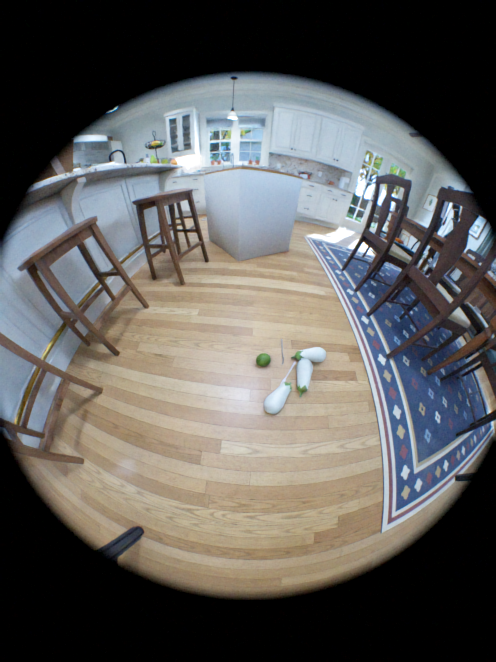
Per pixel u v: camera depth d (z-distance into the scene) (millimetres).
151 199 555
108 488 300
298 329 847
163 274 1143
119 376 611
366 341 817
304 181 1959
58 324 525
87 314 737
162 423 517
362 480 384
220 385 639
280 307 947
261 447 496
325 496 366
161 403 566
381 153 1252
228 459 463
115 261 577
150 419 519
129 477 357
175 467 421
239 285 1063
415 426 484
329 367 711
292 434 527
